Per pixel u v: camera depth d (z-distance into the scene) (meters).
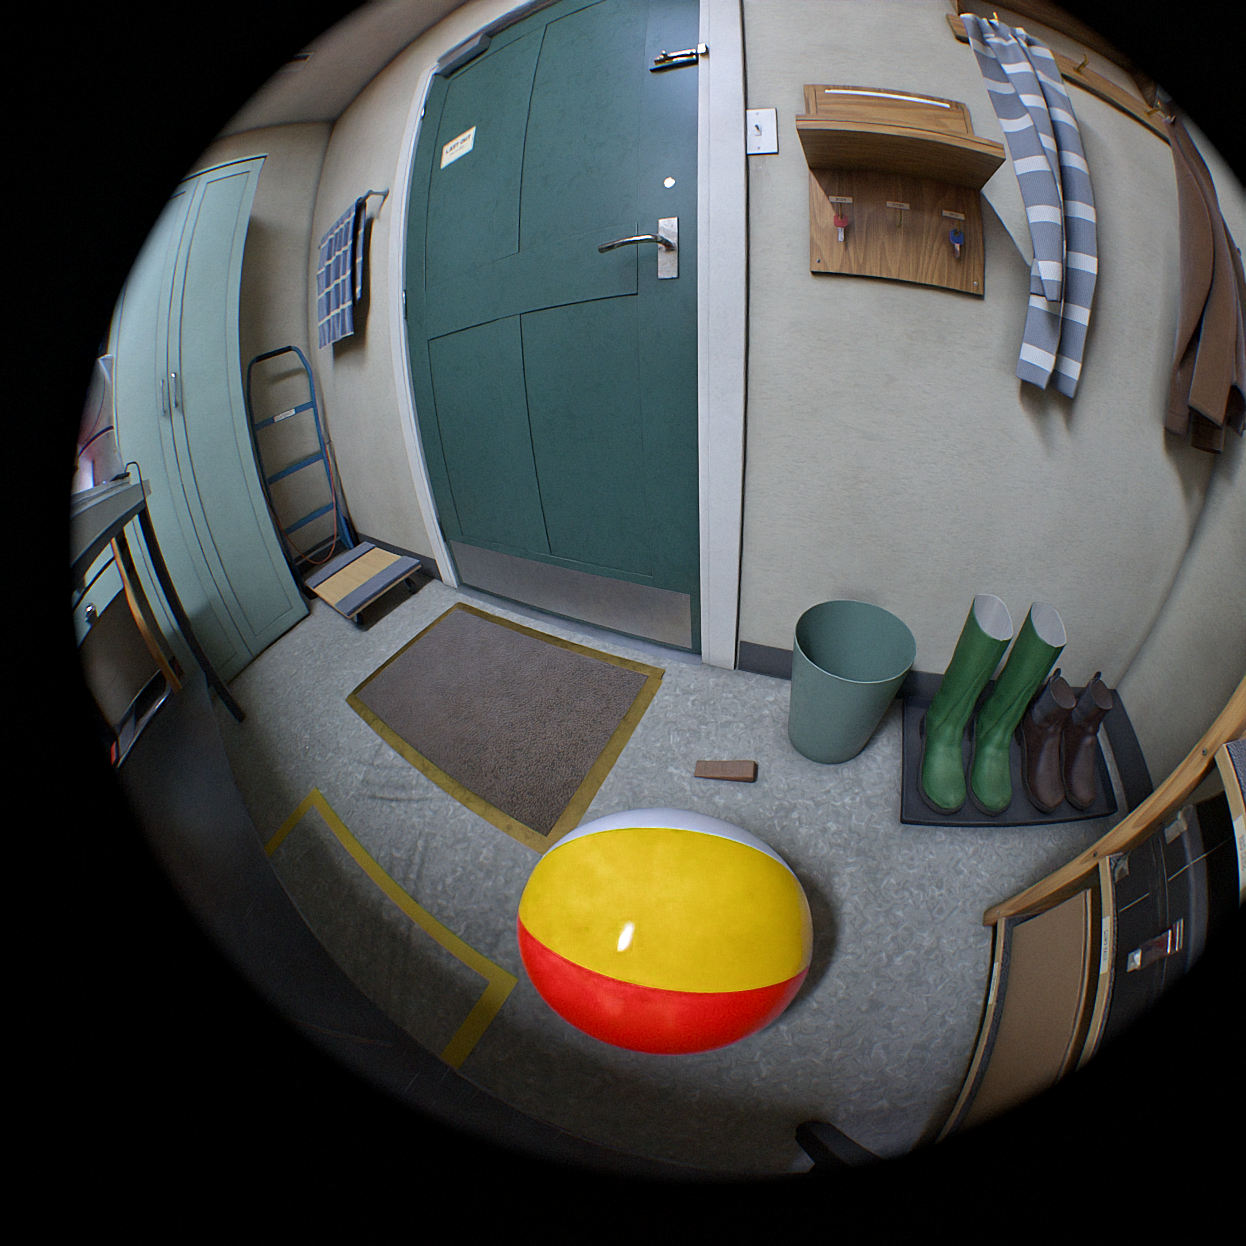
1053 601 0.683
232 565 0.717
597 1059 0.206
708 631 1.013
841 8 0.213
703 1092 0.158
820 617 0.825
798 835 0.630
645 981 0.199
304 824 0.421
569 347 0.800
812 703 0.698
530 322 0.797
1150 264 0.282
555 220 0.660
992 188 0.384
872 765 0.760
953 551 0.728
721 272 0.620
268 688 0.726
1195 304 0.207
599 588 1.091
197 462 0.504
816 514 0.795
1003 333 0.515
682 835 0.358
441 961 0.304
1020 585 0.700
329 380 1.172
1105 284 0.370
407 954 0.284
